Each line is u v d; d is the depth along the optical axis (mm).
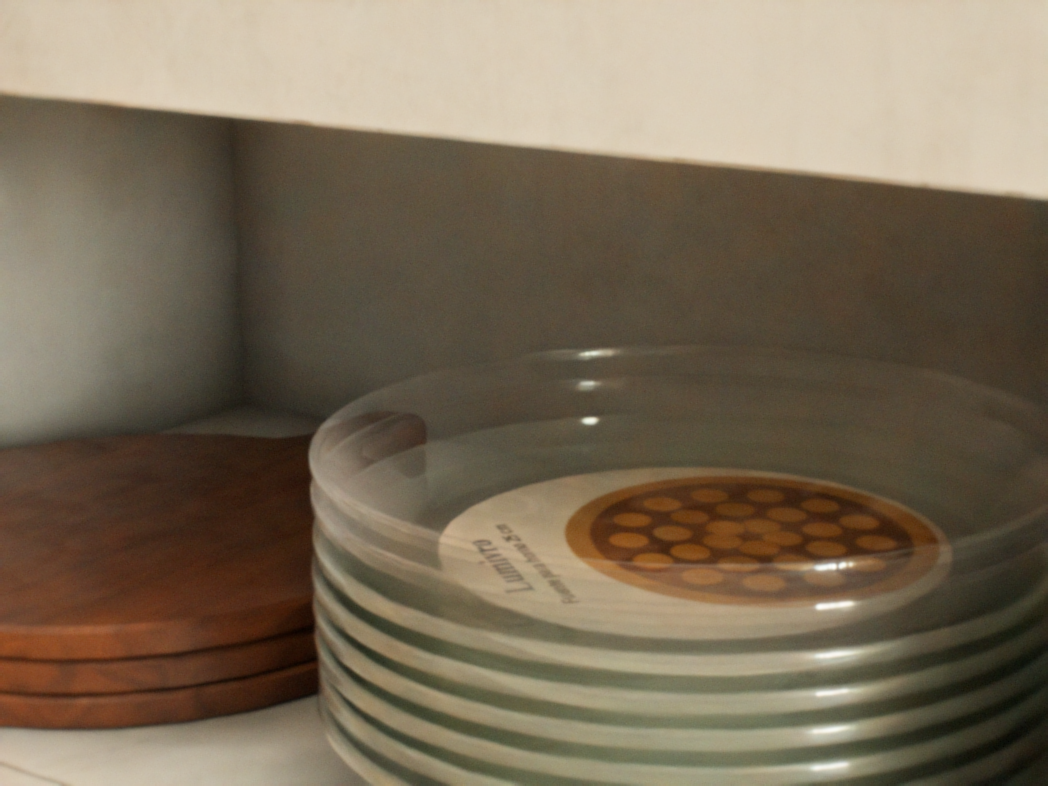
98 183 1373
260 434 1438
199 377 1471
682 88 683
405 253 1406
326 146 1422
